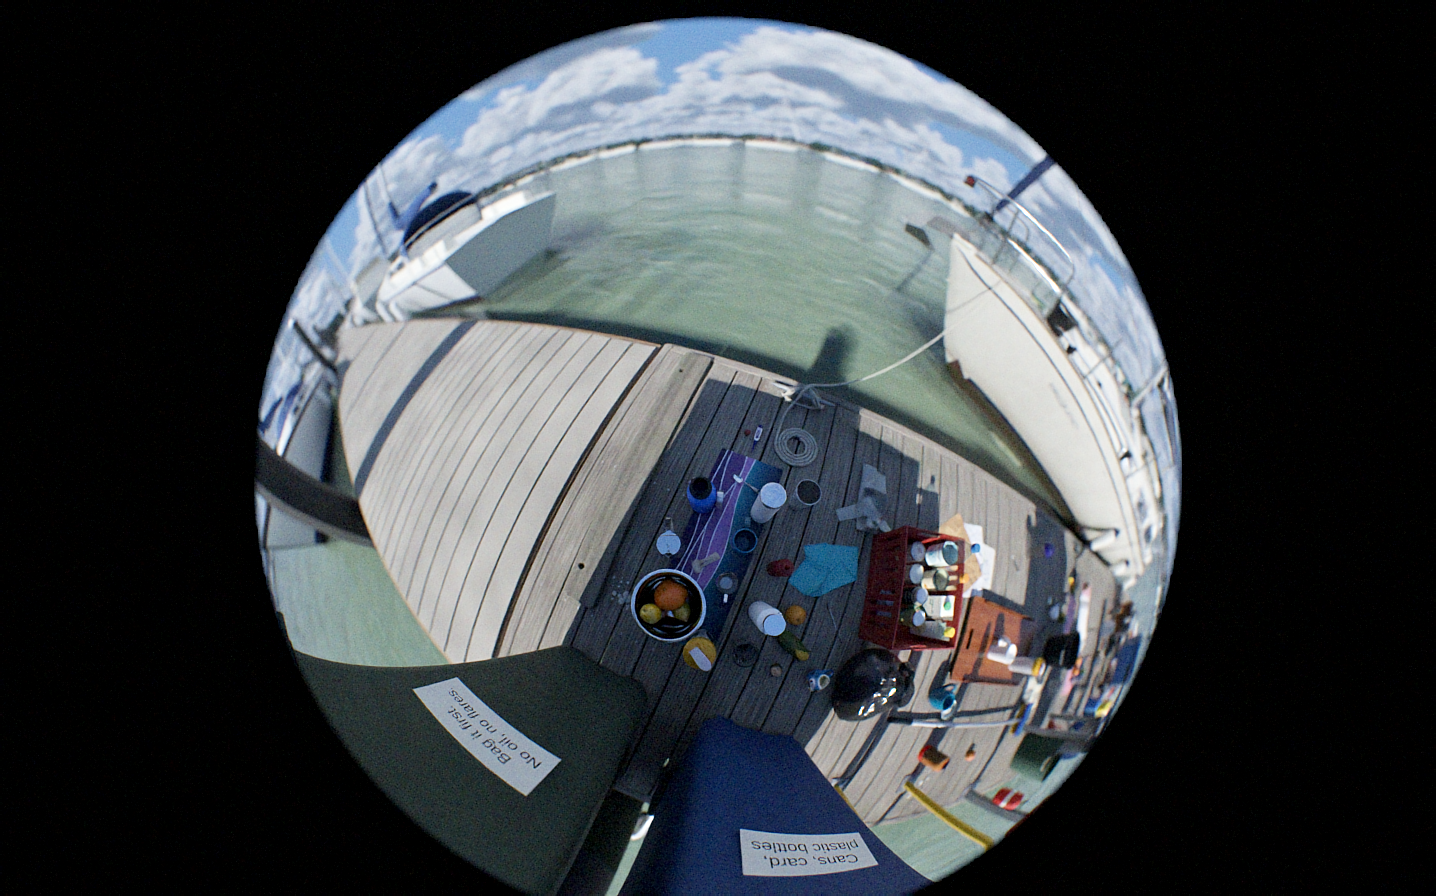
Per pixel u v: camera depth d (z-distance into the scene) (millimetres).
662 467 1034
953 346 1781
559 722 345
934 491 1008
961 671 667
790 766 449
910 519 961
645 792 542
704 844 148
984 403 1879
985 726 528
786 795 314
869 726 651
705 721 656
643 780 569
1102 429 622
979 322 1331
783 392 1157
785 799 299
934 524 951
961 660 687
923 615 680
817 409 1147
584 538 899
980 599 781
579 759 265
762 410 1137
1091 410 683
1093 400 634
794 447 1073
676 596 759
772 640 805
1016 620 712
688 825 199
